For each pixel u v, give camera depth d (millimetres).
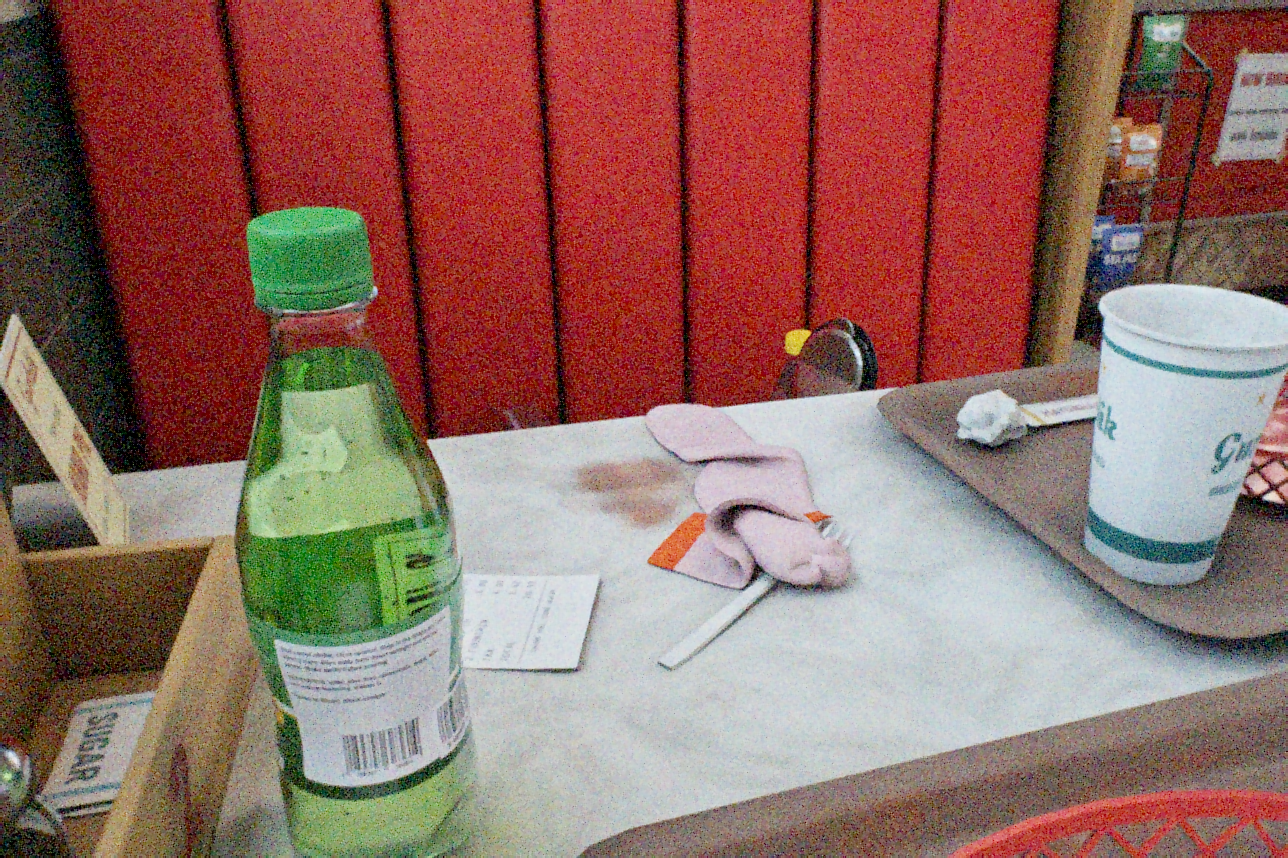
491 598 526
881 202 1180
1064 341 1266
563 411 1185
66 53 944
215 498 624
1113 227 2765
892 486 631
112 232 997
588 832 389
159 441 1070
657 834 362
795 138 1132
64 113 1003
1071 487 623
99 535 524
